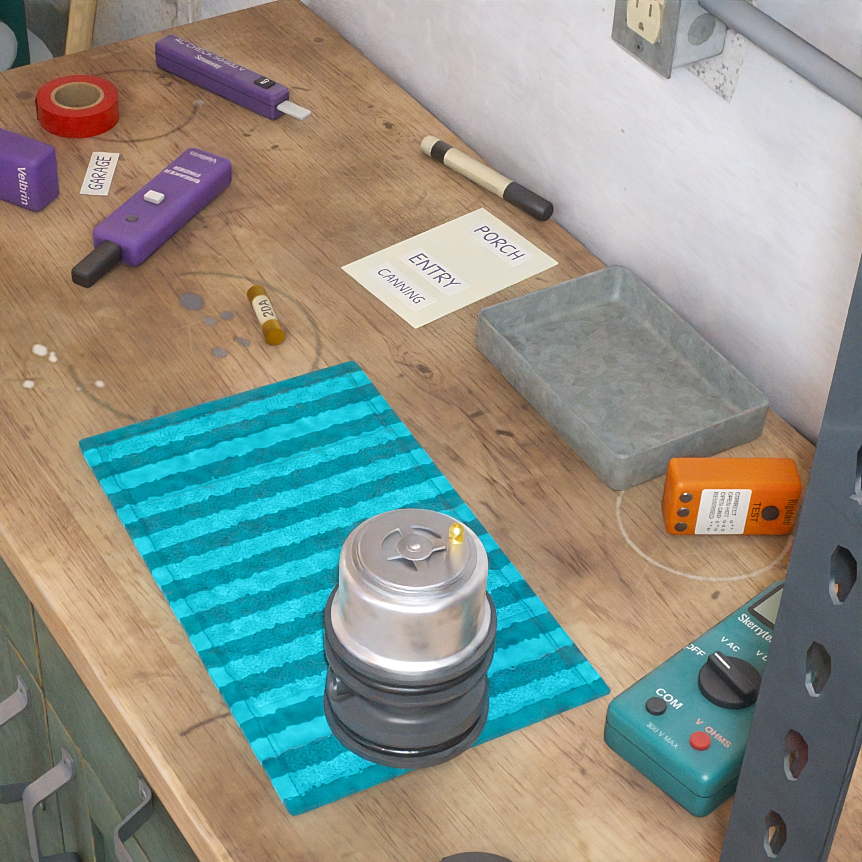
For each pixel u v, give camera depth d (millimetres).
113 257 1325
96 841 1303
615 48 1293
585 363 1279
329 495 1168
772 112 1176
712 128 1234
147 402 1233
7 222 1377
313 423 1218
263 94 1484
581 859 977
